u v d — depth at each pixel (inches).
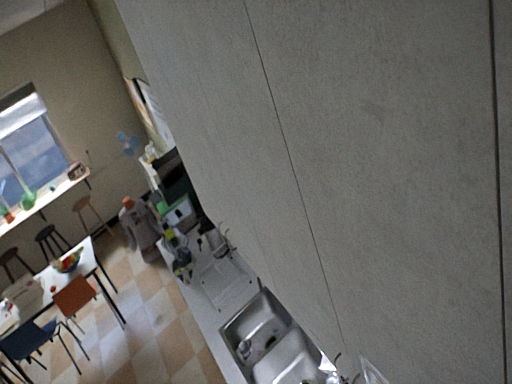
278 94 30.19
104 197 252.75
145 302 185.54
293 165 33.79
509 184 15.55
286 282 54.35
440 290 22.90
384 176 22.74
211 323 104.02
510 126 14.41
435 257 21.91
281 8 24.42
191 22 40.62
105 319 188.25
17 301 162.31
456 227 19.33
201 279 117.69
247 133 40.69
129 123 250.32
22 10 108.93
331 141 26.29
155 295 186.42
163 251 139.47
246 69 33.48
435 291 23.40
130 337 171.53
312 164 30.41
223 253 122.57
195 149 69.23
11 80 212.95
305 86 26.07
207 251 128.77
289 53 25.99
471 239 18.78
